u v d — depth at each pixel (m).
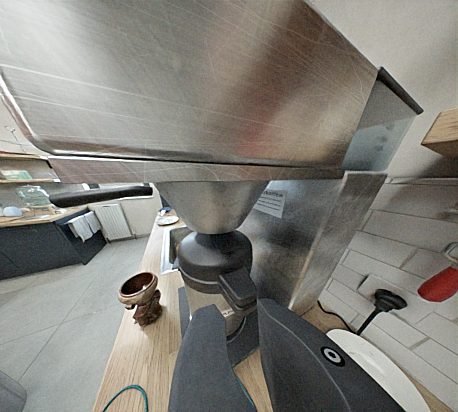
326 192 0.161
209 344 0.058
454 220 0.183
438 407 0.212
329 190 0.157
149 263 0.568
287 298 0.263
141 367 0.257
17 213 1.249
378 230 0.254
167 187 0.125
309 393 0.053
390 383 0.234
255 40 0.055
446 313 0.201
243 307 0.152
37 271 1.363
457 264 0.159
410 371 0.248
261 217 0.295
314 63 0.071
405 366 0.253
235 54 0.054
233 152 0.071
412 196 0.211
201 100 0.055
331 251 0.227
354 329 0.321
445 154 0.146
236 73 0.057
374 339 0.291
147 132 0.052
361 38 0.236
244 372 0.251
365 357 0.268
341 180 0.146
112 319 0.923
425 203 0.201
